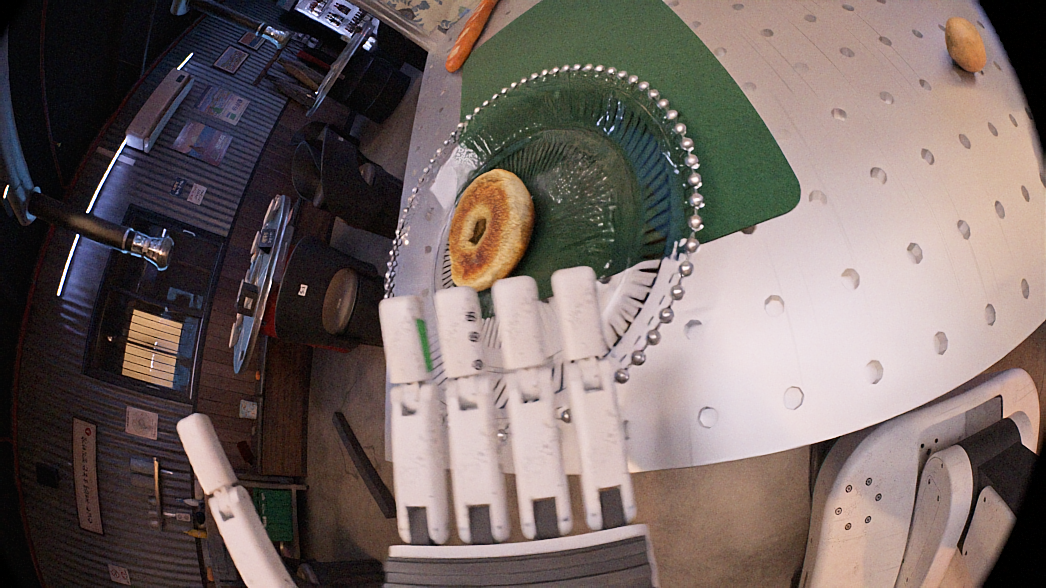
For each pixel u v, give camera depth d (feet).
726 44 0.646
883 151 0.353
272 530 6.080
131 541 3.576
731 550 1.849
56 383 3.233
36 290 3.006
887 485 0.657
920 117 0.261
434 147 1.539
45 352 3.078
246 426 7.535
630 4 0.909
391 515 4.482
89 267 4.675
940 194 0.246
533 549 0.259
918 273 0.293
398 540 4.463
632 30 0.877
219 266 8.050
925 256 0.281
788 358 0.466
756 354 0.511
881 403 0.314
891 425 0.750
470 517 0.313
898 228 0.332
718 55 0.688
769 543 1.661
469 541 0.300
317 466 7.049
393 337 0.375
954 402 0.483
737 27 0.623
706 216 0.629
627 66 0.861
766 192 0.543
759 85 0.576
